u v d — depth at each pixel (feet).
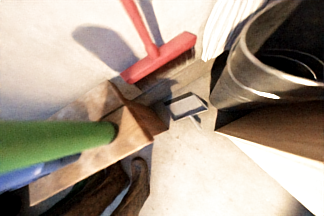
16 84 0.709
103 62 0.874
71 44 0.655
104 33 0.688
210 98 1.809
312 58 0.859
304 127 0.586
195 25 0.988
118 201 1.875
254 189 1.393
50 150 0.362
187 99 2.091
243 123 1.287
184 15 0.844
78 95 1.075
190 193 1.591
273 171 0.863
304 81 0.439
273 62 1.092
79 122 0.519
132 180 1.669
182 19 0.867
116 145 0.694
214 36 0.925
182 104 2.090
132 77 0.867
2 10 0.435
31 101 0.879
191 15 0.874
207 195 1.522
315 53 0.829
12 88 0.719
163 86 1.729
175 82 1.818
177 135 1.934
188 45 0.840
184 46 0.828
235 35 0.980
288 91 0.559
